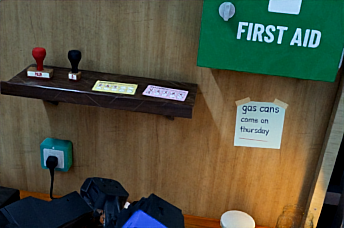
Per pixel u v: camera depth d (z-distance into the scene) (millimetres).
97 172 1116
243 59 818
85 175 1125
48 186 1156
